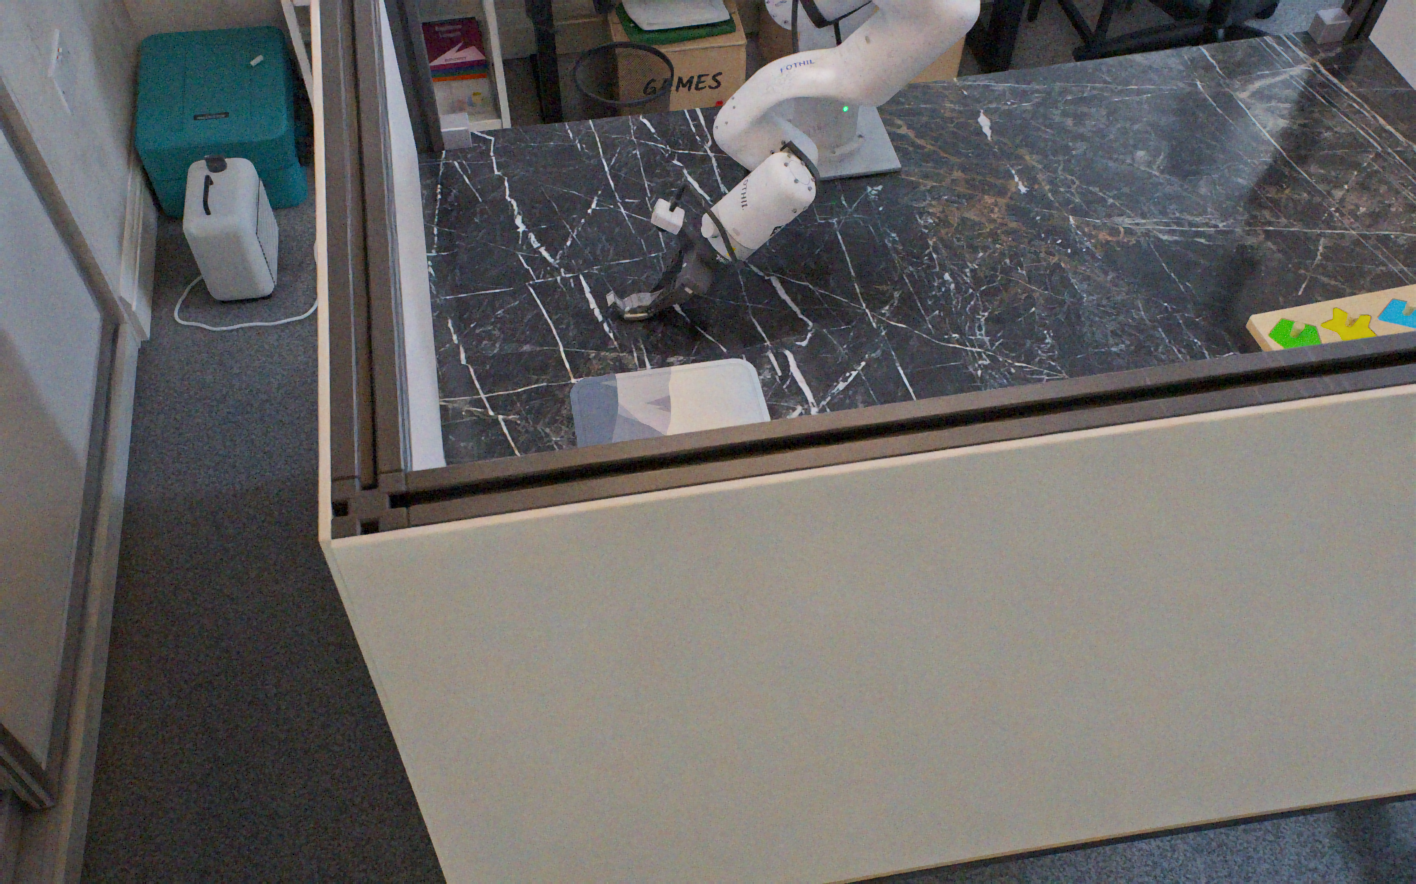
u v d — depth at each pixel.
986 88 2.011
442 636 0.774
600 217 1.817
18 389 2.051
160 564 2.305
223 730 2.107
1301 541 0.880
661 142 1.924
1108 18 3.002
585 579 0.756
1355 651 1.031
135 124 2.873
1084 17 3.397
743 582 0.792
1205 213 1.831
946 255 1.775
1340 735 1.162
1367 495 0.848
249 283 2.657
